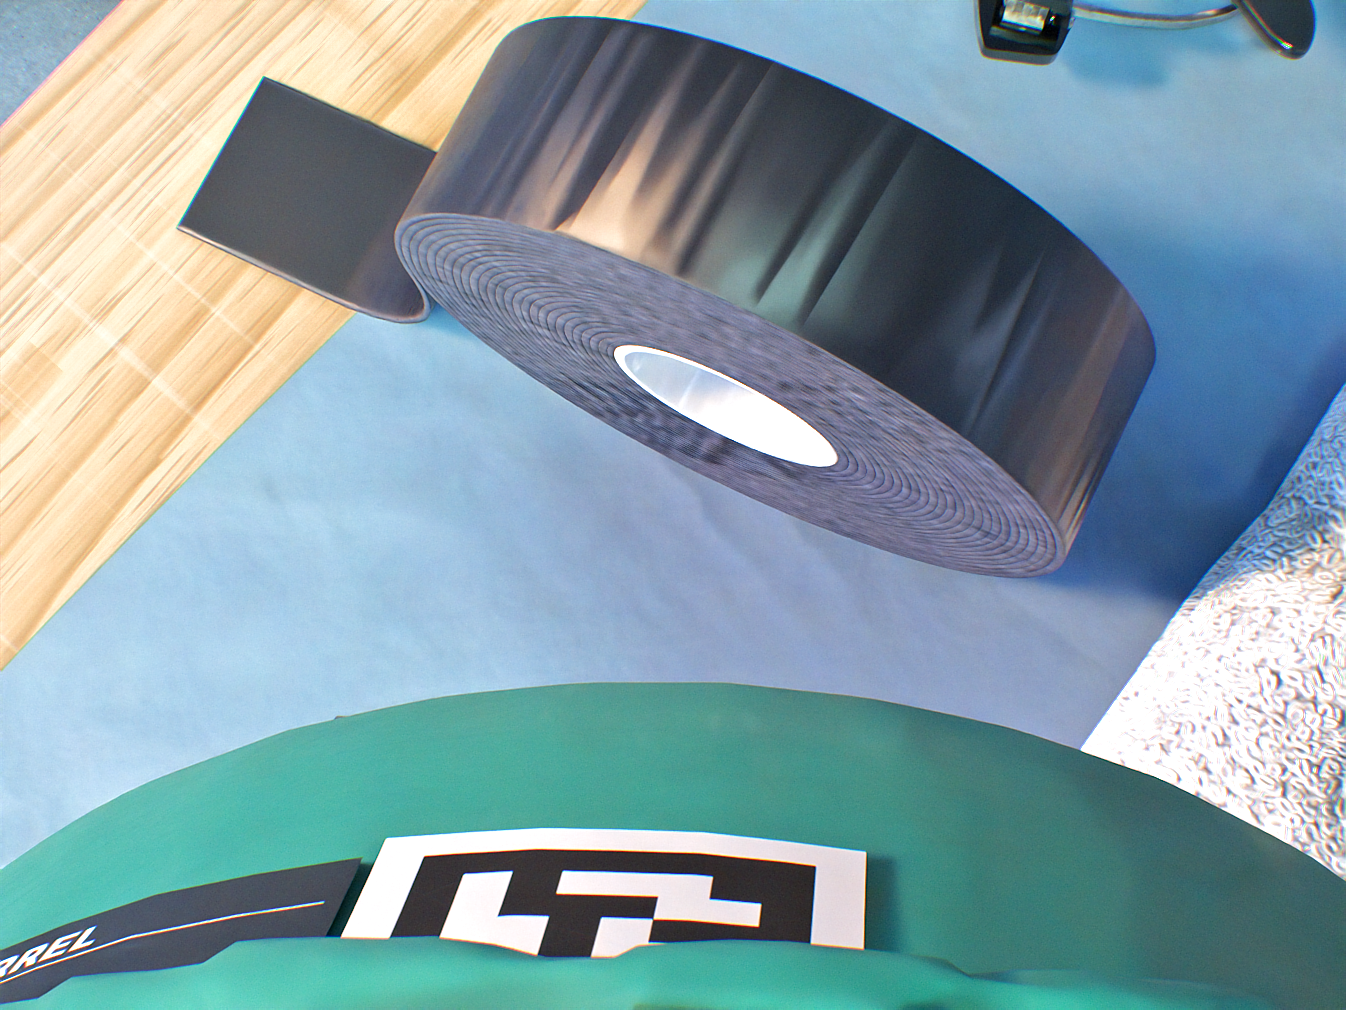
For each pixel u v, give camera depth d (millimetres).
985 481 245
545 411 313
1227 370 311
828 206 230
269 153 321
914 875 75
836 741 86
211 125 324
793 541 308
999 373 235
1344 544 266
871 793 81
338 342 316
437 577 308
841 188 230
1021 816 82
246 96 325
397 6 327
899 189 231
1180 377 311
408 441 312
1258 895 82
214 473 312
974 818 80
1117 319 246
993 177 234
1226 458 308
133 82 326
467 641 306
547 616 307
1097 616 304
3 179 324
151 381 316
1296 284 314
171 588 309
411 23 327
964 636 304
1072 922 74
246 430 313
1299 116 319
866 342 229
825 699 92
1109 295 244
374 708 305
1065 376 241
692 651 305
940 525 273
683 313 239
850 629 305
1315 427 309
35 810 303
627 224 231
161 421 315
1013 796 83
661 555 308
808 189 230
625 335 259
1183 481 308
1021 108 320
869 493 275
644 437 305
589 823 78
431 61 325
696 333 244
